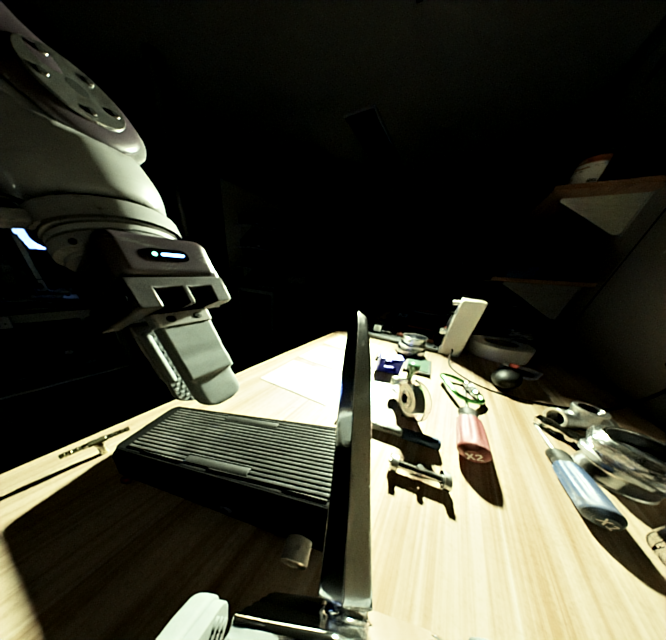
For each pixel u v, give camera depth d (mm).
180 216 1790
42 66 89
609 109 1180
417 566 151
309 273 3294
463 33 1136
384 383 403
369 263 7125
